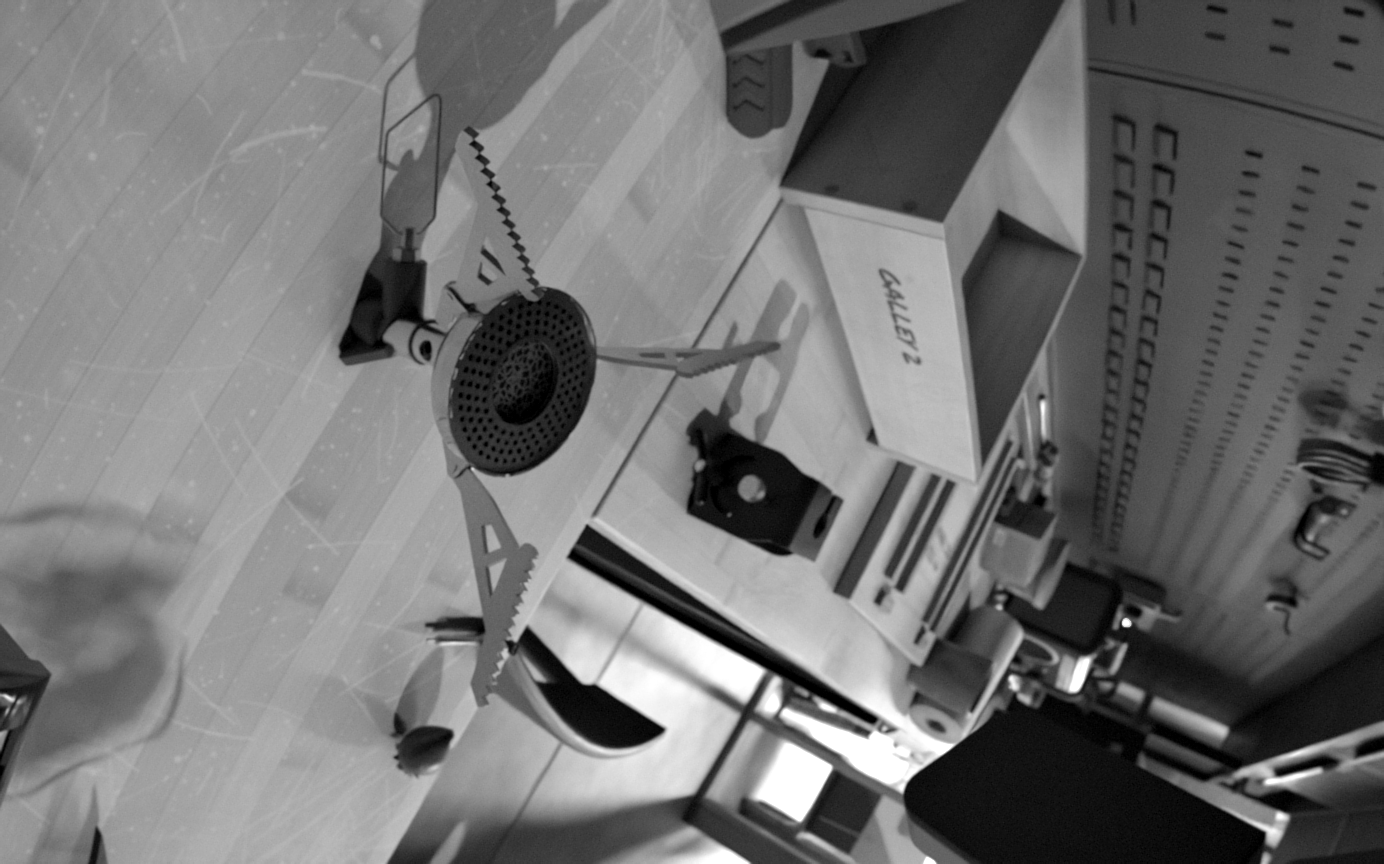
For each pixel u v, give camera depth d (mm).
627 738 813
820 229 461
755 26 62
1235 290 762
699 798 3192
